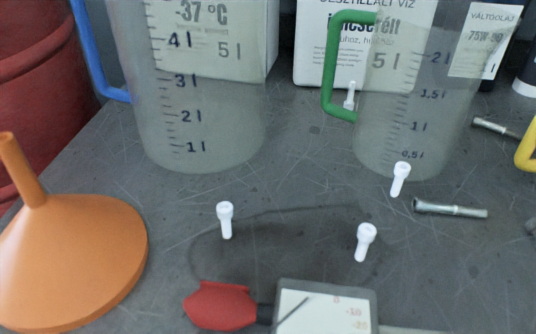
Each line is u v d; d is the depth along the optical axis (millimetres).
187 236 407
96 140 530
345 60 598
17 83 543
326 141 533
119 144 524
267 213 432
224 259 385
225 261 384
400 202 447
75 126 668
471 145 529
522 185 470
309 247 397
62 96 624
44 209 325
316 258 387
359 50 585
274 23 640
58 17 593
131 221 392
